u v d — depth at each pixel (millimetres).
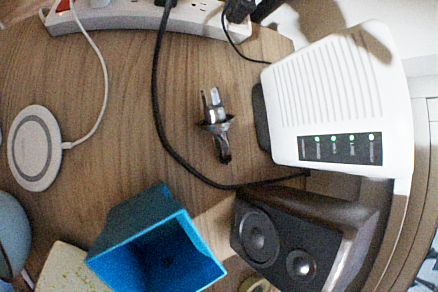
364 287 138
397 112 84
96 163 139
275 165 252
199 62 192
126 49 149
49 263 64
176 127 182
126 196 155
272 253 131
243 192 197
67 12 78
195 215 192
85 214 130
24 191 86
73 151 126
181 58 181
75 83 123
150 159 168
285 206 140
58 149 111
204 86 197
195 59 190
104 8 102
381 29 72
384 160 100
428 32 62
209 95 200
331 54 124
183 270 112
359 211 111
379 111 98
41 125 98
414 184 172
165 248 146
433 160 137
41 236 92
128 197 156
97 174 140
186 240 151
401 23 99
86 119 133
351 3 161
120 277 80
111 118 147
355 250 86
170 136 179
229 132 213
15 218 54
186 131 187
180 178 184
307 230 109
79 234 123
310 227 107
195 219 192
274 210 143
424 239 127
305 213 121
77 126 128
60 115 116
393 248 119
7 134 71
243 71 224
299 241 113
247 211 173
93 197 136
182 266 116
